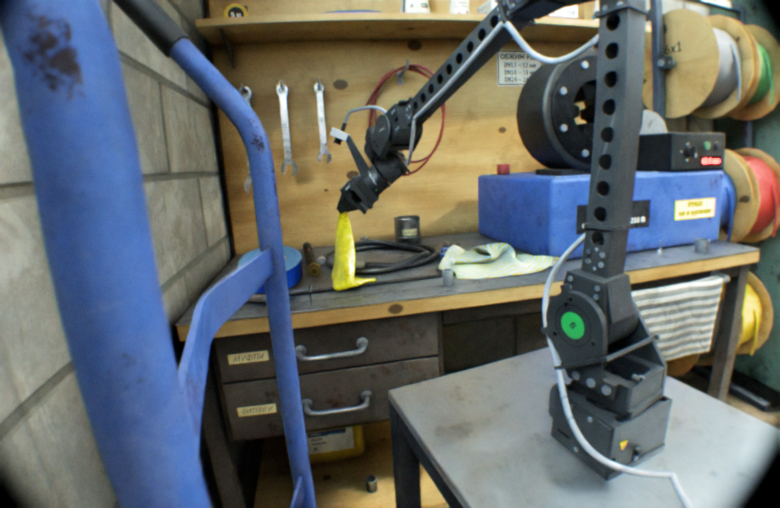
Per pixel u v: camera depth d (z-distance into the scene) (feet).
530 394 1.788
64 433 1.208
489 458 1.410
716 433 1.348
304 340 2.446
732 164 3.848
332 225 4.205
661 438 1.311
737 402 4.474
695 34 3.519
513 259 2.875
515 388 1.848
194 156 3.150
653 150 3.221
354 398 2.574
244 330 2.326
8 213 1.071
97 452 1.386
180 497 0.326
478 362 4.898
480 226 4.231
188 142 3.015
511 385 1.876
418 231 4.006
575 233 2.985
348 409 2.420
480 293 2.539
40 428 1.088
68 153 0.256
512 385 1.875
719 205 3.198
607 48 1.219
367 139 2.755
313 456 3.395
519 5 1.397
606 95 1.212
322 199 4.139
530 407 1.691
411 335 2.561
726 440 1.296
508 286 2.561
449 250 3.207
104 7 1.712
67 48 0.248
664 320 2.694
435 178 4.302
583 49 1.319
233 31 3.338
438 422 1.646
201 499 0.353
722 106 3.869
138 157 0.300
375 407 2.612
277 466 3.421
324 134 3.893
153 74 2.381
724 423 1.392
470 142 4.295
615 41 1.148
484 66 4.172
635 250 3.116
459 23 3.561
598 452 1.254
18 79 0.246
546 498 1.197
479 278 2.762
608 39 1.168
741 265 3.018
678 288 2.693
